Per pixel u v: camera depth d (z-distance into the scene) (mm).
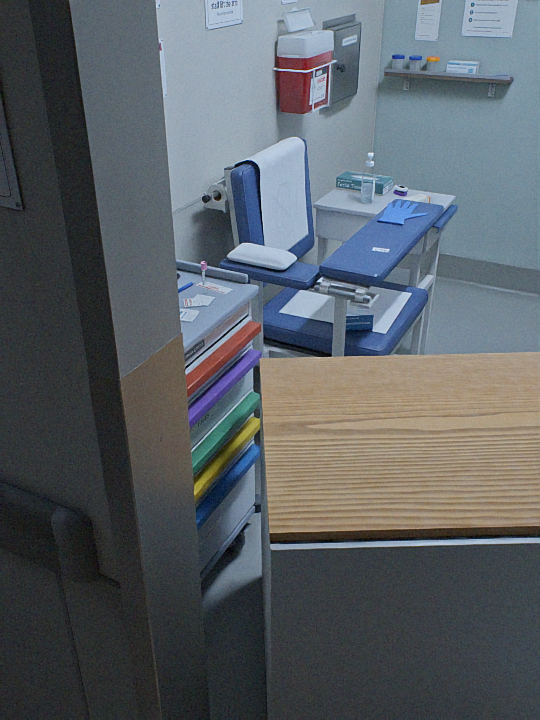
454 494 1351
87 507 1080
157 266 909
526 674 1464
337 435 1510
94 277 829
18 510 1120
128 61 771
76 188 778
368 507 1320
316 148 3260
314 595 1323
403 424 1543
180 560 1166
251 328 1805
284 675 1439
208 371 1631
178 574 1172
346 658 1419
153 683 1205
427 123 3734
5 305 949
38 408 1022
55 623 1298
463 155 3722
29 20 721
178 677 1270
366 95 3667
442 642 1404
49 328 928
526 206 3692
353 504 1327
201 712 1409
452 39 3499
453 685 1474
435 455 1451
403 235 2371
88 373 913
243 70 2533
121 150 794
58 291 887
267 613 1553
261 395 1654
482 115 3591
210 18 2275
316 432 1520
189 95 2274
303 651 1403
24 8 717
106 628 1219
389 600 1337
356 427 1534
